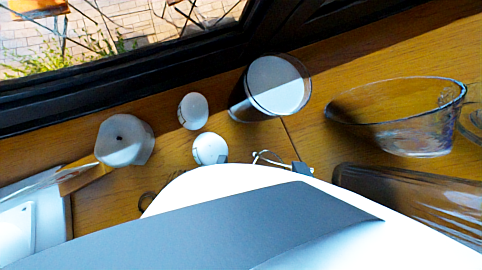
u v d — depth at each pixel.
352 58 0.296
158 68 0.212
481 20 0.309
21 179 0.243
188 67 0.234
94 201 0.235
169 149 0.254
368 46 0.302
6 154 0.251
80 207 0.233
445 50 0.297
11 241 0.198
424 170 0.252
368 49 0.301
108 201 0.235
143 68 0.211
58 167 0.233
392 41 0.304
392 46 0.301
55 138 0.257
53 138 0.257
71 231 0.223
